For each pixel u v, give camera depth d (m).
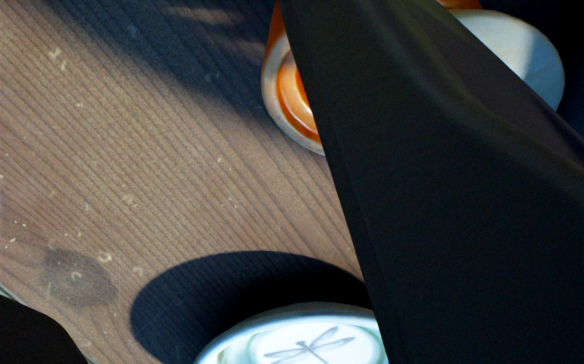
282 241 0.373
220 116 0.322
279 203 0.356
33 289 0.402
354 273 0.388
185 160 0.339
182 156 0.338
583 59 0.251
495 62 0.064
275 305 0.406
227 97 0.315
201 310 0.411
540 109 0.063
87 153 0.338
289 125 0.260
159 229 0.369
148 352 0.437
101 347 0.435
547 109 0.064
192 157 0.338
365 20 0.050
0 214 0.364
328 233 0.368
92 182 0.349
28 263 0.388
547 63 0.228
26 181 0.350
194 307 0.409
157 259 0.384
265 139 0.330
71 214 0.364
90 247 0.379
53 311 0.414
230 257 0.382
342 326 0.400
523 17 0.284
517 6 0.281
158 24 0.292
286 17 0.058
